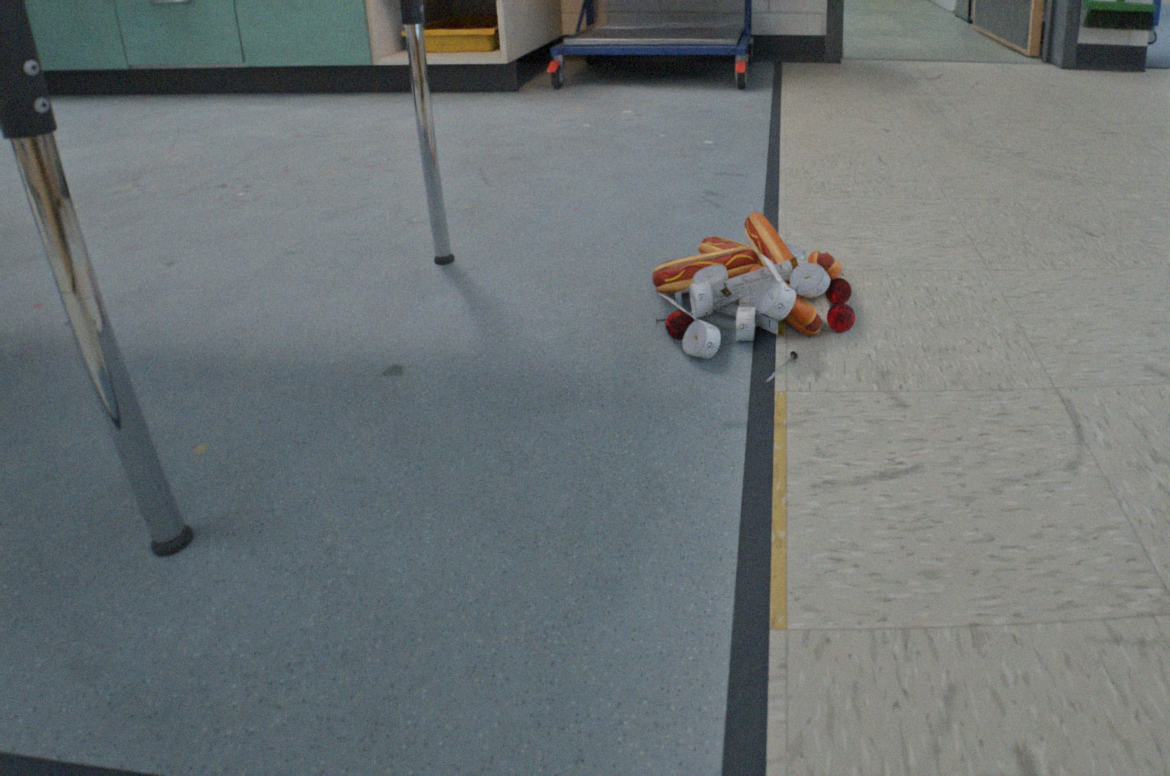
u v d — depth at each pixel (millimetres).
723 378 813
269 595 501
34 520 545
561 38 2706
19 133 413
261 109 2008
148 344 818
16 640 441
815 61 2730
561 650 478
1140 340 884
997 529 594
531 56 2726
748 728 427
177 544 529
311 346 837
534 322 918
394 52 2220
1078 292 1011
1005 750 412
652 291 1009
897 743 419
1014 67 2736
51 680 417
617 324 921
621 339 887
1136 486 637
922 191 1409
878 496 636
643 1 2668
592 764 403
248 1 2051
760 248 1019
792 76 2475
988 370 829
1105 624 498
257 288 971
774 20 2689
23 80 410
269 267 1036
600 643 485
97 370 472
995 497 632
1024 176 1502
